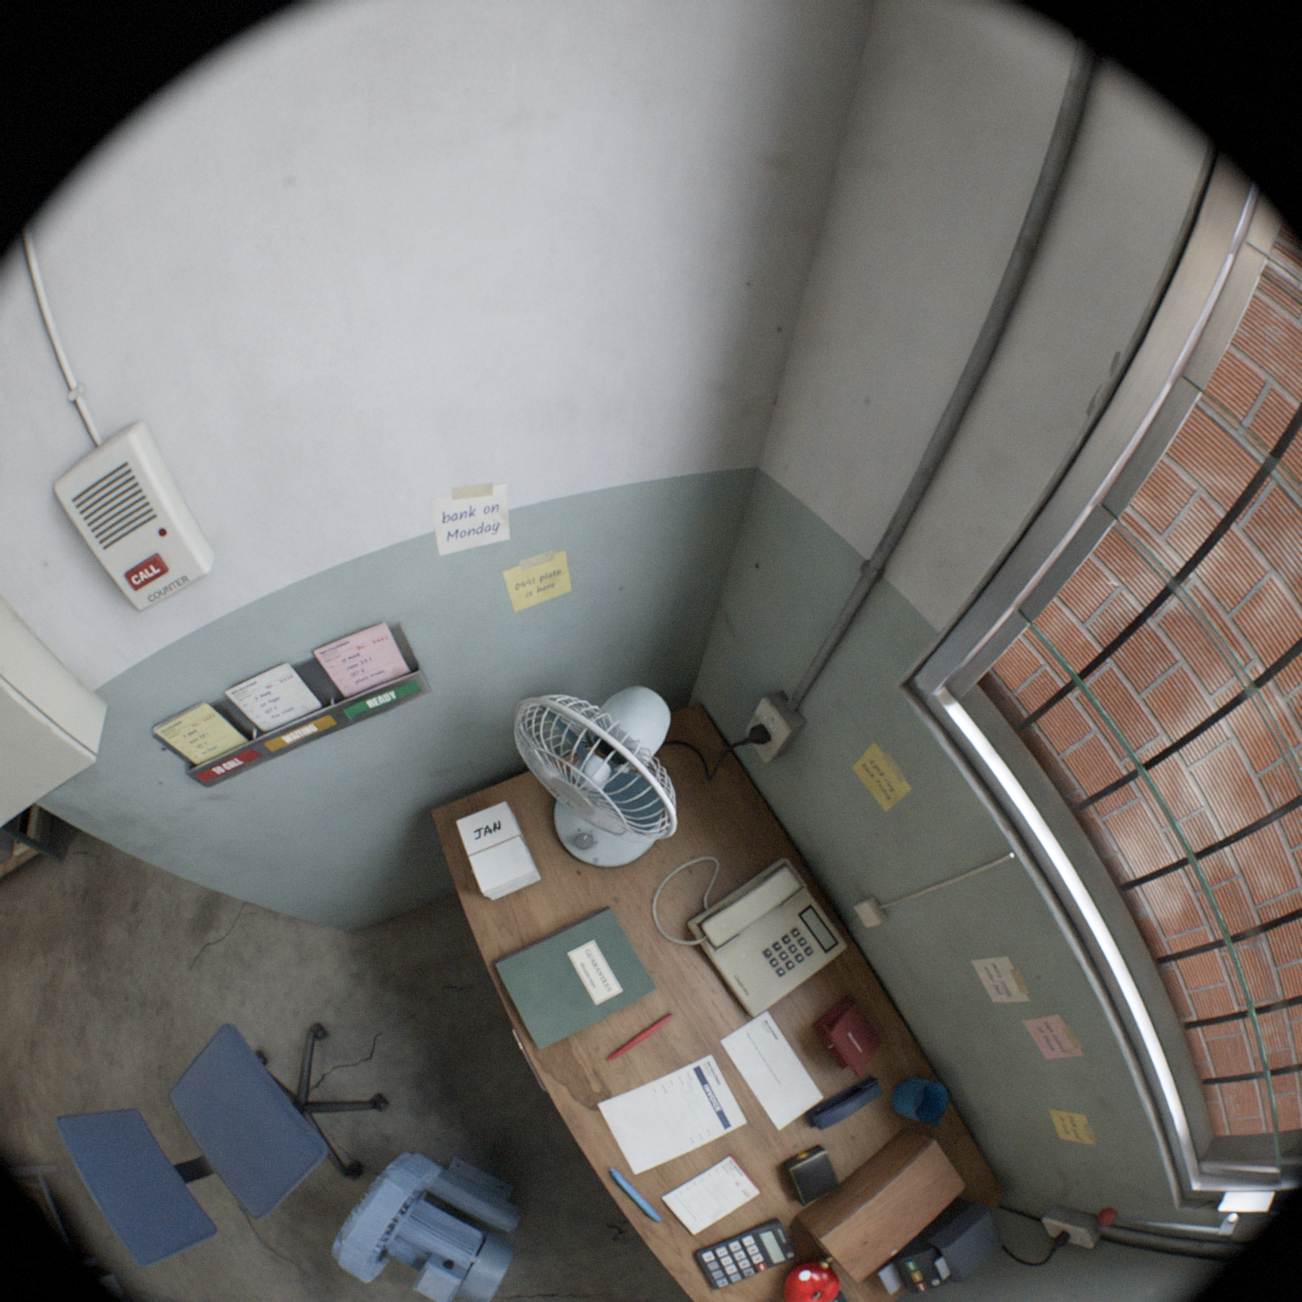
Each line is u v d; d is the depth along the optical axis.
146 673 0.309
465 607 0.537
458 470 0.389
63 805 0.291
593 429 0.426
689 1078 0.602
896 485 0.403
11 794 0.165
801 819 0.818
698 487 0.565
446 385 0.312
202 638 0.339
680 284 0.319
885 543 0.432
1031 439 0.255
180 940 1.033
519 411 0.370
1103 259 0.113
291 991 1.079
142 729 0.344
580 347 0.341
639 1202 0.460
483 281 0.249
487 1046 1.132
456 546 0.460
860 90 0.134
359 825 0.788
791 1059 0.628
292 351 0.211
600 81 0.121
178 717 0.369
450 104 0.105
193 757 0.417
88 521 0.157
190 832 0.513
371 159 0.119
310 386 0.243
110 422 0.138
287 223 0.127
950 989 0.550
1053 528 0.285
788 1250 0.395
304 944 1.183
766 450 0.549
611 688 0.869
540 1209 0.836
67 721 0.215
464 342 0.288
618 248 0.268
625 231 0.255
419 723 0.661
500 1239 0.644
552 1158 0.950
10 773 0.157
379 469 0.341
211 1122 0.483
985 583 0.368
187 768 0.422
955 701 0.483
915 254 0.240
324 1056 0.987
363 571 0.416
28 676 0.161
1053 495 0.272
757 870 0.821
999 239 0.170
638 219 0.248
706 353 0.399
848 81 0.128
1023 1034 0.416
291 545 0.342
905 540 0.423
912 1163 0.436
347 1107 0.852
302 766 0.579
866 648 0.537
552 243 0.244
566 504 0.492
